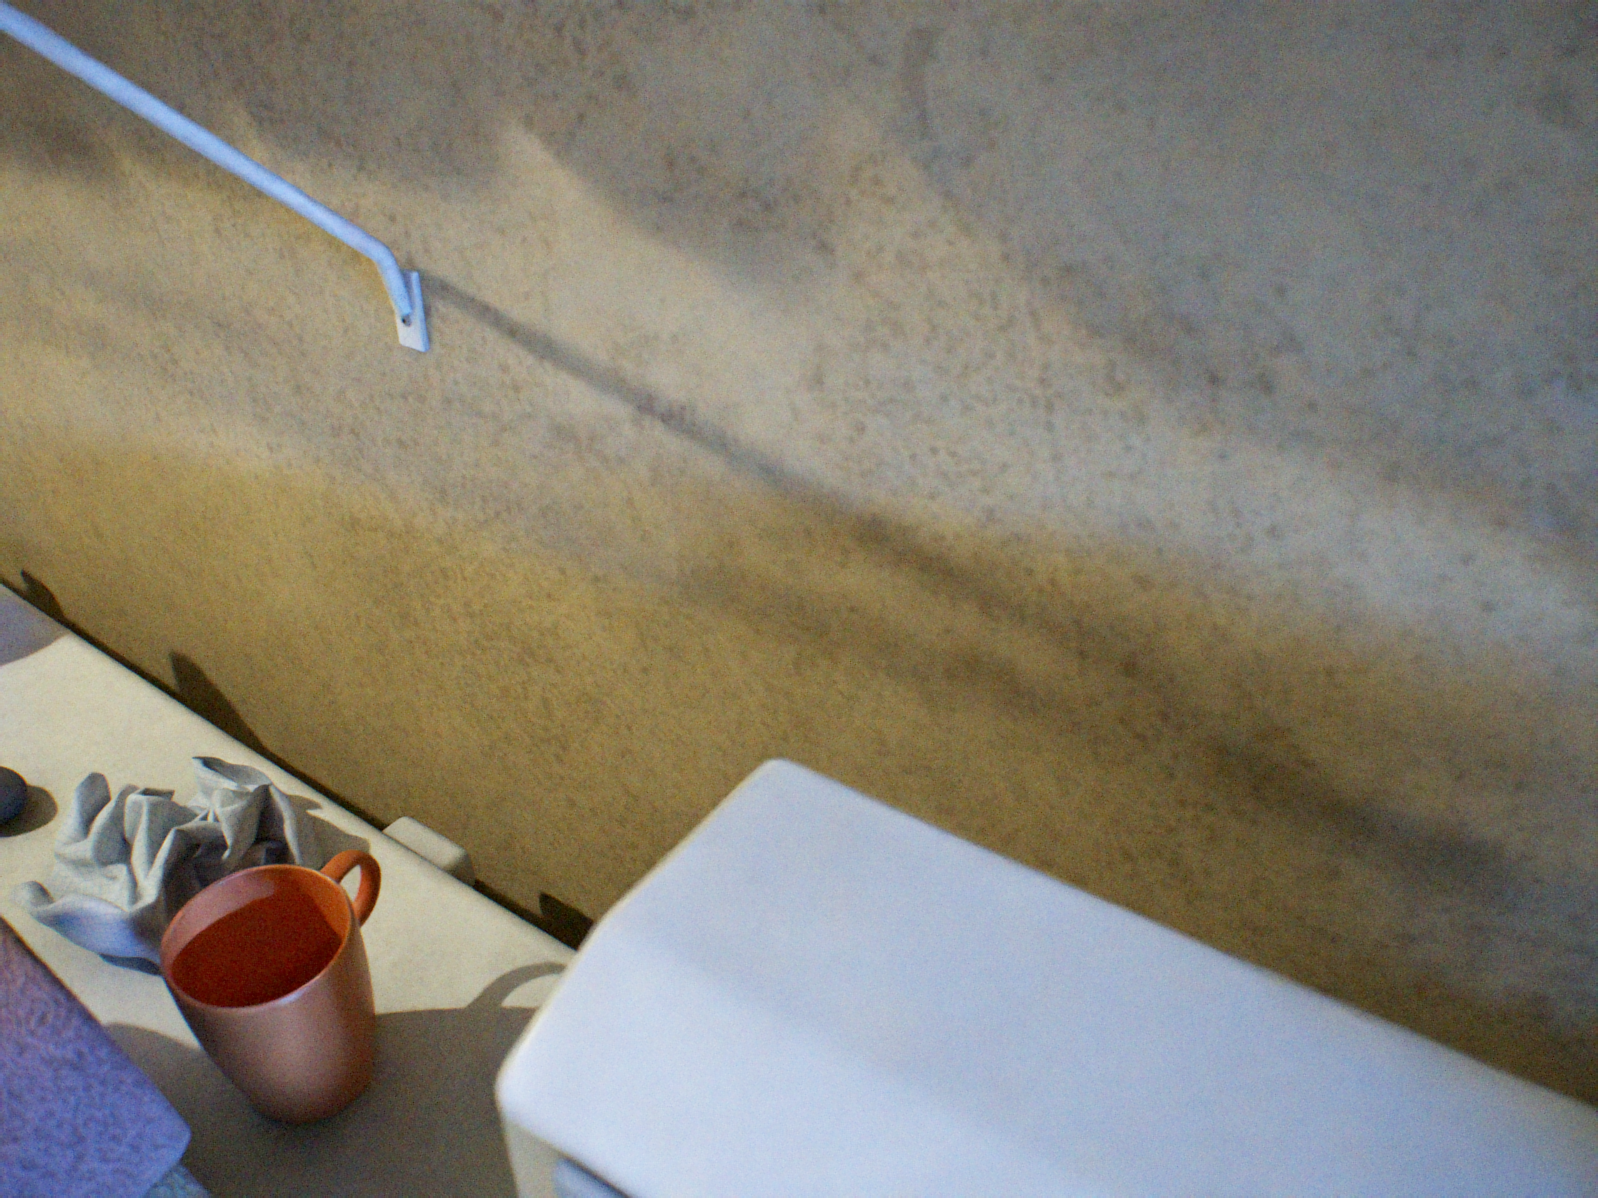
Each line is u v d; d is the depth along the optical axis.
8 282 0.826
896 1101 0.280
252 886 0.535
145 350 0.753
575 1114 0.294
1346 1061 0.286
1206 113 0.343
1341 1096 0.278
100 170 0.686
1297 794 0.436
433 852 0.710
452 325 0.572
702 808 0.642
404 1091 0.551
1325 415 0.366
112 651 1.039
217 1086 0.547
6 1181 0.317
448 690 0.731
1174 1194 0.259
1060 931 0.321
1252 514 0.395
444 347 0.583
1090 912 0.327
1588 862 0.383
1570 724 0.366
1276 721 0.427
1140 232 0.372
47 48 0.397
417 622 0.715
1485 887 0.409
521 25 0.465
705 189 0.455
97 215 0.712
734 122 0.434
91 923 0.584
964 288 0.415
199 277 0.677
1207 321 0.373
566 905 0.777
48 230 0.756
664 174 0.462
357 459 0.670
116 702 0.776
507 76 0.481
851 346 0.453
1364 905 0.441
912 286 0.426
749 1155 0.280
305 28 0.533
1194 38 0.335
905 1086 0.282
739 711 0.588
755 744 0.593
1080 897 0.331
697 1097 0.290
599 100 0.462
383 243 0.553
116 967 0.601
